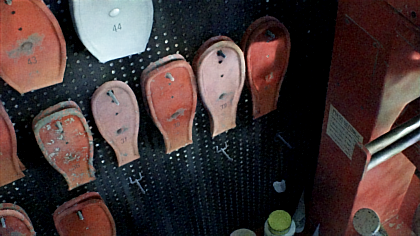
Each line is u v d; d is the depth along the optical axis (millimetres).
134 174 825
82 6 553
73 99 662
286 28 735
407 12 589
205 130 842
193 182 921
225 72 739
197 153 870
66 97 654
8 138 622
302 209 1088
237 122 867
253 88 786
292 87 878
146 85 677
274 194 1101
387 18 638
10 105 617
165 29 661
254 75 774
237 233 1098
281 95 878
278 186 1041
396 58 675
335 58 792
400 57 679
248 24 727
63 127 657
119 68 666
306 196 1187
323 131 929
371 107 757
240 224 1117
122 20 590
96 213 809
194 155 869
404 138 635
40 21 539
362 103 773
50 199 766
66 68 624
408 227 1094
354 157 609
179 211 962
